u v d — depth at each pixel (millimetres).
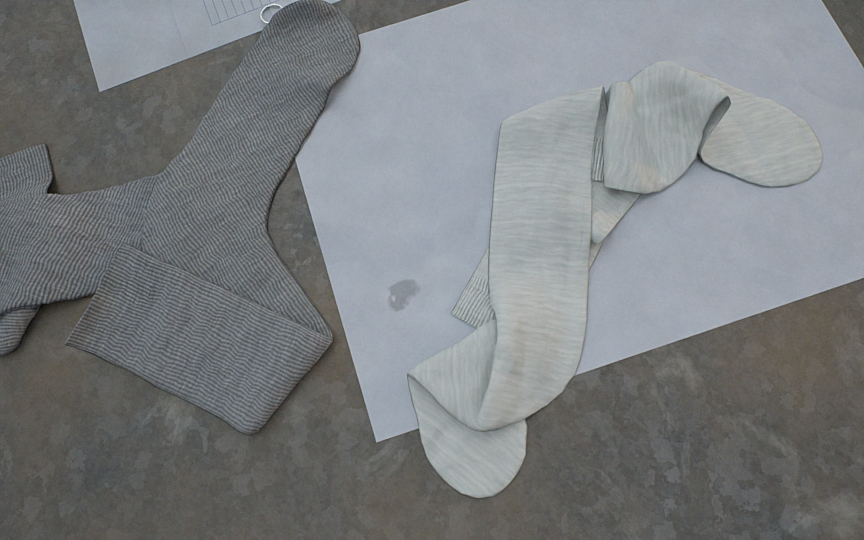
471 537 292
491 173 345
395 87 364
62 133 366
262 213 341
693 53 361
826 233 326
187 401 317
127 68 377
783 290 318
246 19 383
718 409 303
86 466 310
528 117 339
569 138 337
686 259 326
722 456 297
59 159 362
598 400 307
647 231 331
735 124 344
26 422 318
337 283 331
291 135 354
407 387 314
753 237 327
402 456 304
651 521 290
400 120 357
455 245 334
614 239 331
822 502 289
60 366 326
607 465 298
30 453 314
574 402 308
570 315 316
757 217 330
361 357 319
